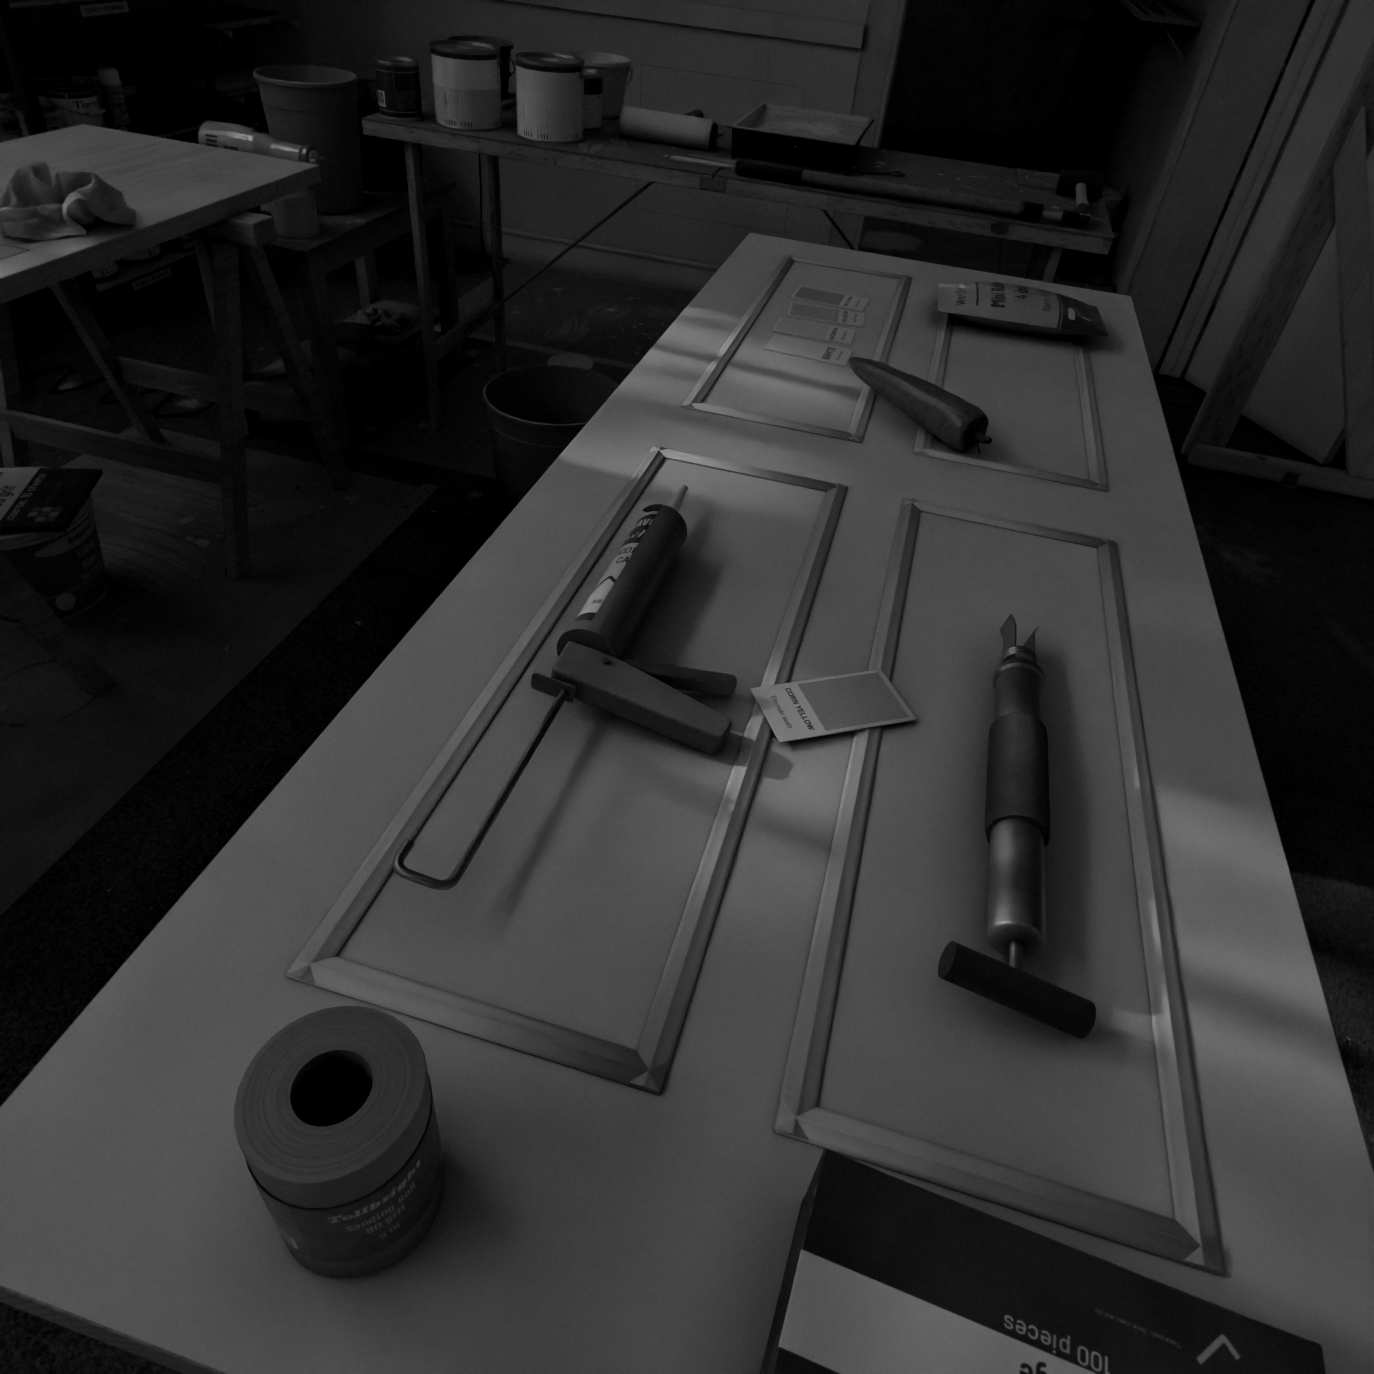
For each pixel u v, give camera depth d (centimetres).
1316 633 237.1
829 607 96.1
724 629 91.8
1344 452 322.9
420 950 62.4
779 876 69.5
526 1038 58.0
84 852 157.0
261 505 241.6
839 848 71.6
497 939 63.5
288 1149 41.4
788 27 328.8
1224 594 247.5
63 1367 105.2
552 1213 50.9
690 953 63.6
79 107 286.9
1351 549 271.5
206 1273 47.6
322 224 243.7
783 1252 50.4
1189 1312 44.0
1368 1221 54.2
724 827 72.2
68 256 155.1
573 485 110.6
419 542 234.9
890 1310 43.1
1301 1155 56.8
